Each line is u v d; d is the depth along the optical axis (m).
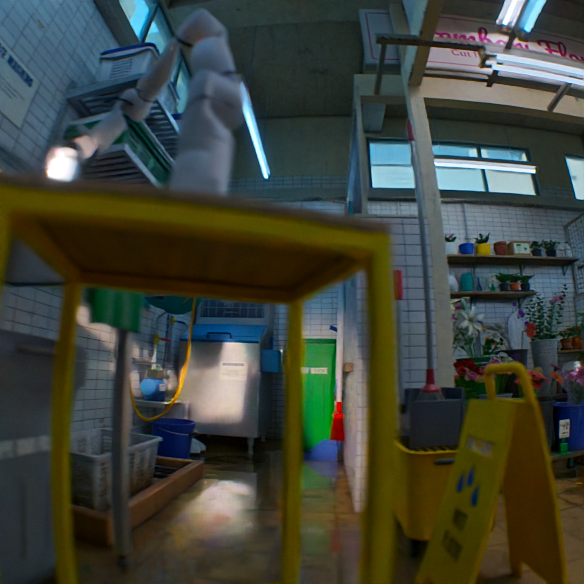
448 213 3.489
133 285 0.636
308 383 2.686
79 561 0.756
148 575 0.764
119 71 1.380
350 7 2.196
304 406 2.658
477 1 1.984
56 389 0.550
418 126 1.737
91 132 0.881
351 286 1.815
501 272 3.303
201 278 0.656
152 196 0.352
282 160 3.779
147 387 2.019
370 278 0.428
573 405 1.466
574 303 3.152
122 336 0.938
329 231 0.411
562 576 0.508
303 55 3.009
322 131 3.830
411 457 0.941
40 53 1.106
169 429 1.989
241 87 0.594
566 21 1.935
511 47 1.451
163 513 1.226
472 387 1.789
